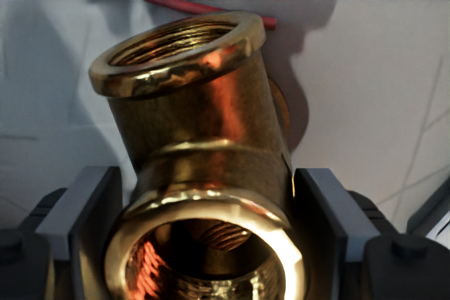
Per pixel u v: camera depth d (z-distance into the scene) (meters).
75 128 0.141
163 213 0.073
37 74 0.134
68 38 0.128
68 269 0.067
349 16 0.122
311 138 0.139
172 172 0.082
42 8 0.125
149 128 0.087
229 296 0.094
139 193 0.083
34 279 0.053
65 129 0.141
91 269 0.075
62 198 0.081
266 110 0.094
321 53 0.127
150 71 0.079
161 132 0.086
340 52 0.127
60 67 0.132
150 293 0.088
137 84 0.081
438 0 0.119
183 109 0.084
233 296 0.094
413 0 0.119
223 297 0.094
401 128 0.136
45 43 0.129
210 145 0.087
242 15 0.096
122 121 0.090
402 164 0.141
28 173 0.149
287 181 0.094
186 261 0.099
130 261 0.080
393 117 0.135
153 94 0.082
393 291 0.052
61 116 0.139
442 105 0.132
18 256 0.058
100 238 0.082
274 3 0.122
